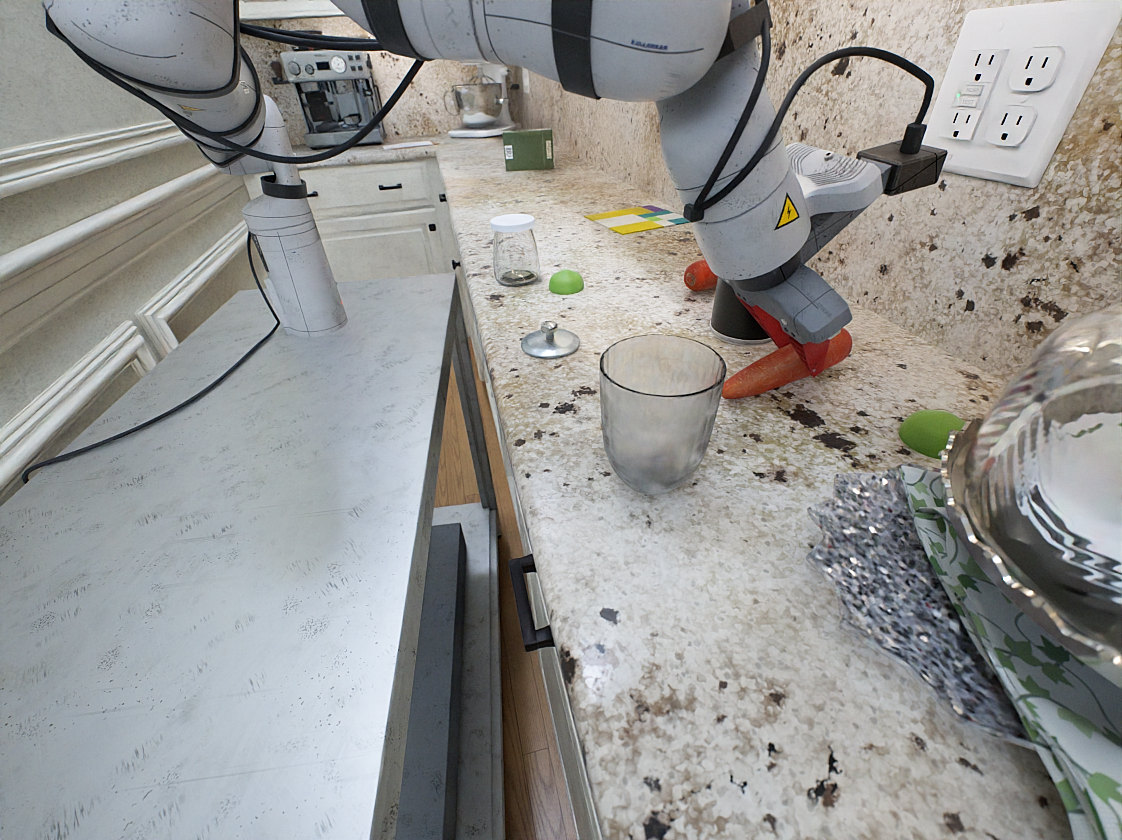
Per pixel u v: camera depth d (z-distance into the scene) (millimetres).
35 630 374
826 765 211
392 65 2257
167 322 1223
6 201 835
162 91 316
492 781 859
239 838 266
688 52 220
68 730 314
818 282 343
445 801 750
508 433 417
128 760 299
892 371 468
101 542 445
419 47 264
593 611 276
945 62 444
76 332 940
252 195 1931
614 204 1065
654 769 213
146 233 1203
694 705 233
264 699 326
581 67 241
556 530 325
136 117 1262
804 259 368
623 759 216
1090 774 171
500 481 1683
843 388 448
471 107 2162
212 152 546
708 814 199
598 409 436
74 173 969
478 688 980
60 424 828
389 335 774
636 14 212
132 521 465
